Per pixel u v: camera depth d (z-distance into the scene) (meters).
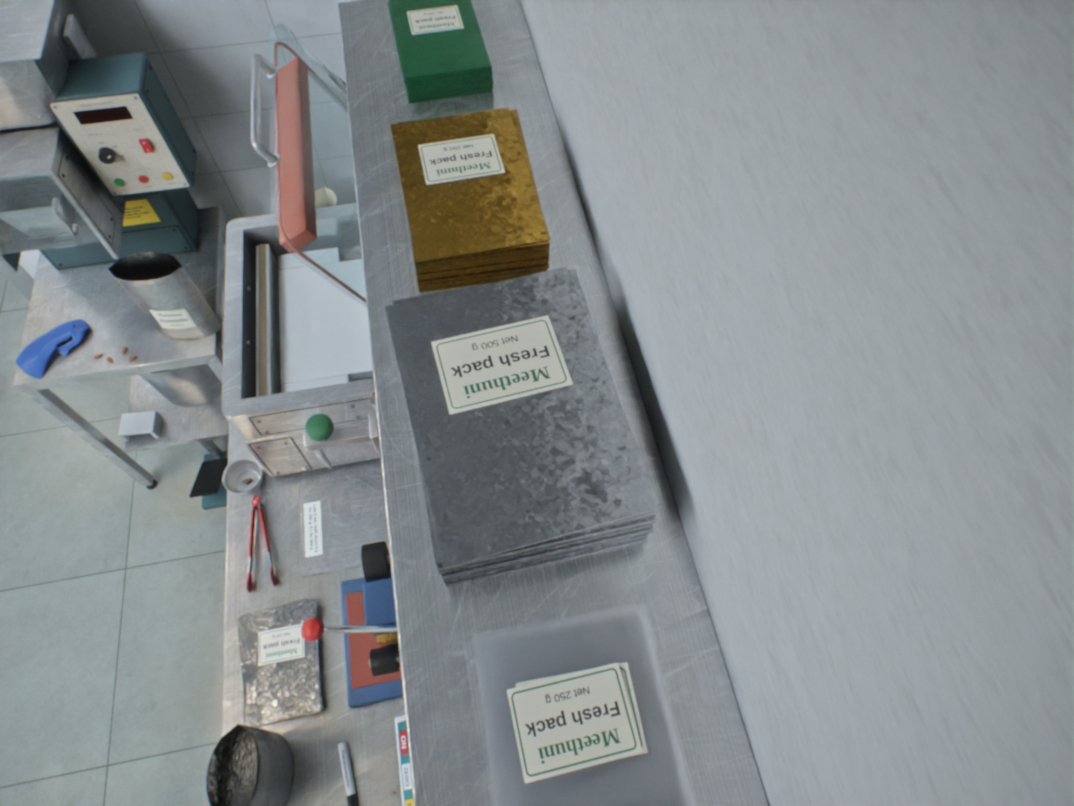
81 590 2.313
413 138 0.791
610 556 0.609
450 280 0.741
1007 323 0.223
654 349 0.622
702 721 0.545
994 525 0.243
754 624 0.489
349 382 1.324
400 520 0.623
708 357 0.492
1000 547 0.242
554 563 0.606
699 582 0.599
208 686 2.172
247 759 1.207
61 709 2.136
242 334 1.382
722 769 0.529
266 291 1.475
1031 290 0.211
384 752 1.285
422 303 0.659
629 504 0.562
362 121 0.880
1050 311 0.206
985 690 0.262
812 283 0.337
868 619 0.336
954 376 0.250
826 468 0.353
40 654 2.213
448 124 0.803
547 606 0.588
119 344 1.909
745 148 0.383
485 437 0.590
